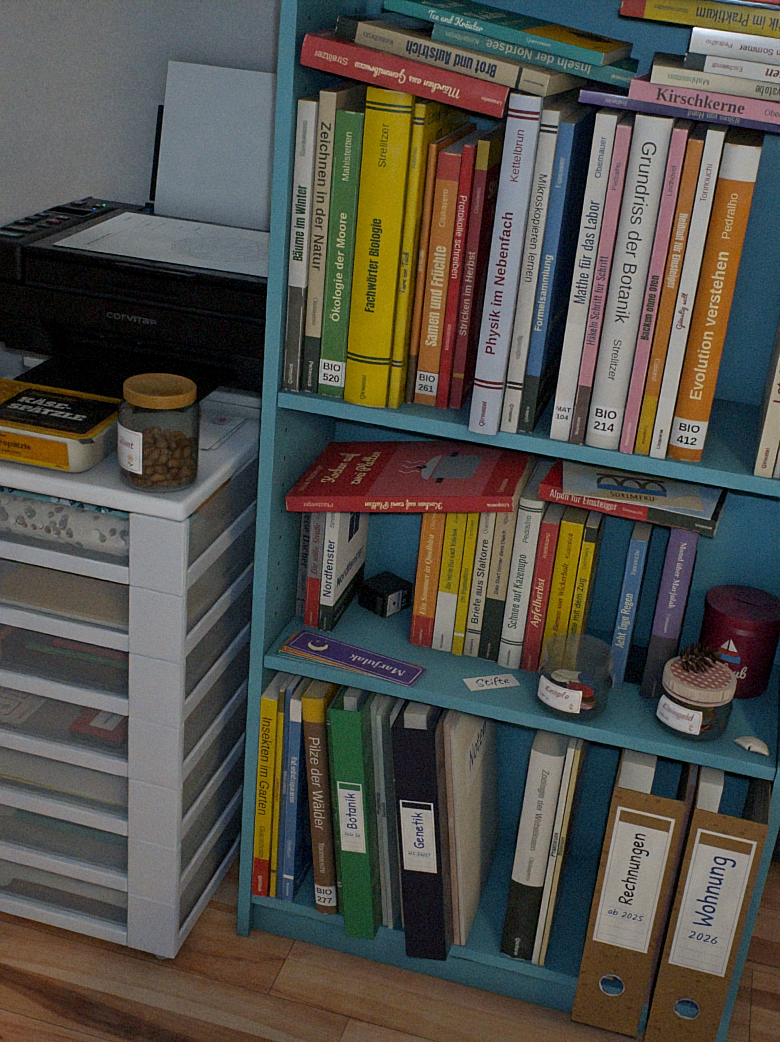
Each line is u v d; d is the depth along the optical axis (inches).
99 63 71.57
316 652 60.30
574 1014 59.53
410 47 48.43
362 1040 61.22
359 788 59.71
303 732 61.49
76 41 71.45
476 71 47.86
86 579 61.46
